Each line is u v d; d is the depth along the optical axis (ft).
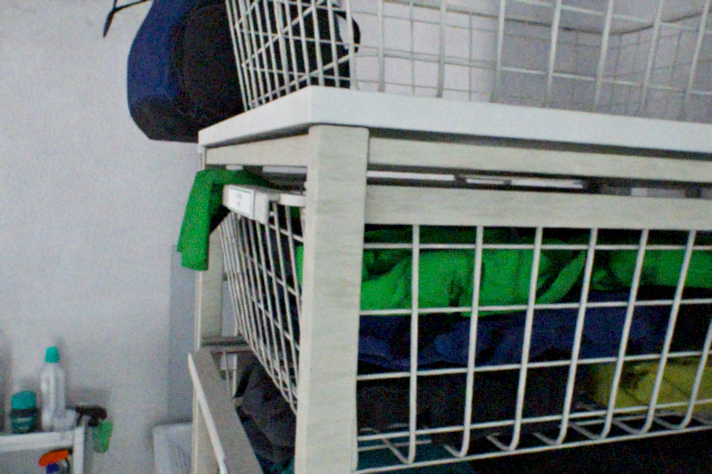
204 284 2.244
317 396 0.935
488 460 1.650
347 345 0.943
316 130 0.896
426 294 1.164
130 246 7.061
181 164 7.155
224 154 1.794
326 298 0.923
